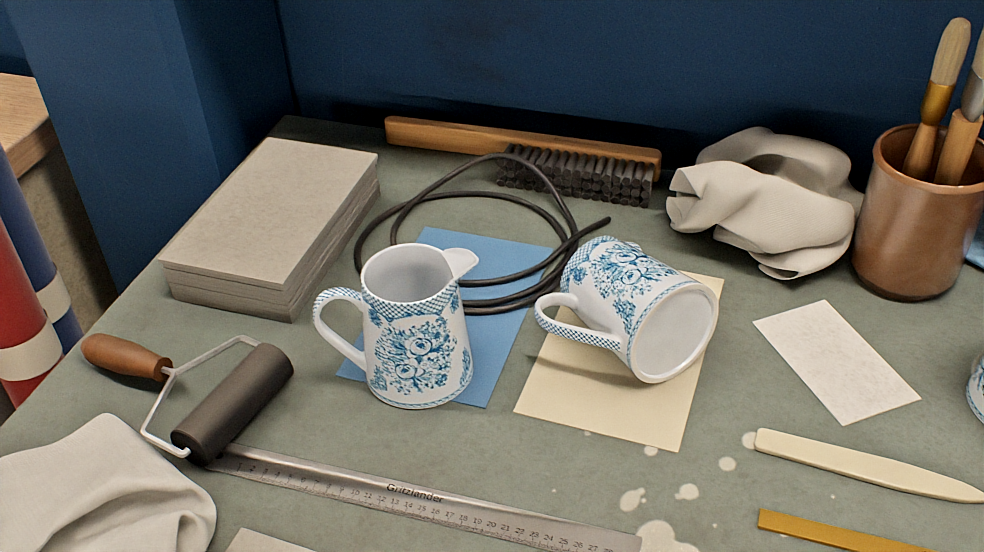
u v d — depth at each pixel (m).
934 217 0.738
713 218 0.814
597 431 0.705
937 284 0.782
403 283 0.747
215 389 0.706
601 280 0.731
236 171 0.984
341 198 0.859
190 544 0.627
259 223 0.835
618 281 0.720
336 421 0.723
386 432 0.713
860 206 0.829
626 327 0.700
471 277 0.842
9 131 1.060
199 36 0.942
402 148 1.006
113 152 1.028
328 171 0.893
